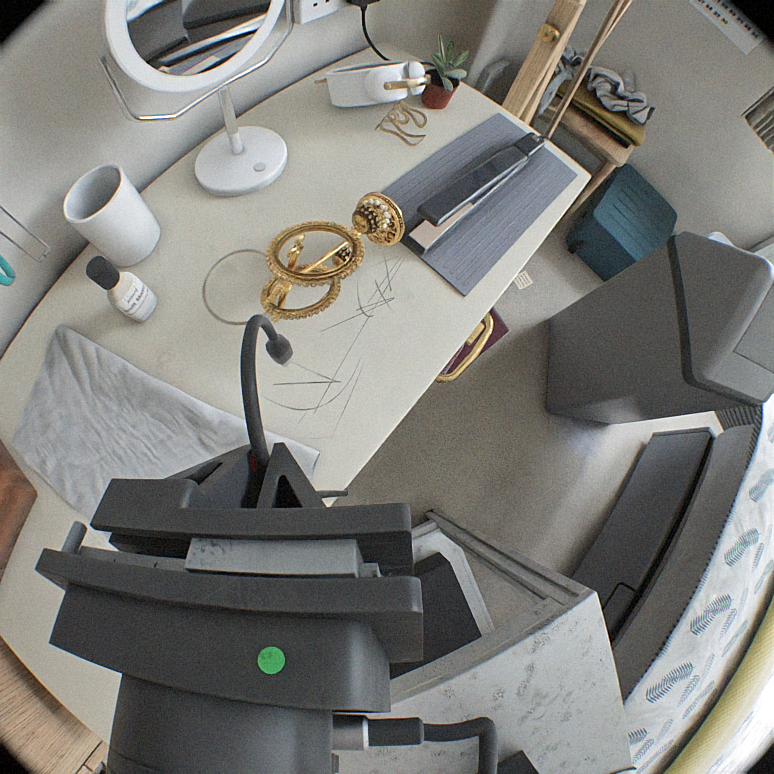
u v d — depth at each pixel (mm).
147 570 65
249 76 357
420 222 395
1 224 215
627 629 743
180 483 84
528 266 1292
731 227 1090
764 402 605
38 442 293
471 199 350
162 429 319
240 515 77
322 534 72
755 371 547
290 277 255
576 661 341
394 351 369
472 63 765
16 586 258
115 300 281
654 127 1034
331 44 406
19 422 292
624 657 674
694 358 590
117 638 55
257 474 129
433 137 425
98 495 299
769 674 497
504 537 1119
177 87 218
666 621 648
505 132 445
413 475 1110
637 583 823
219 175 358
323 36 380
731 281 493
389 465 1105
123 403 316
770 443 619
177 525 75
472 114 446
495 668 328
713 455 867
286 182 383
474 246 400
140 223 305
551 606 379
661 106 932
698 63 662
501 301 1248
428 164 412
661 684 487
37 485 288
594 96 875
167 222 356
